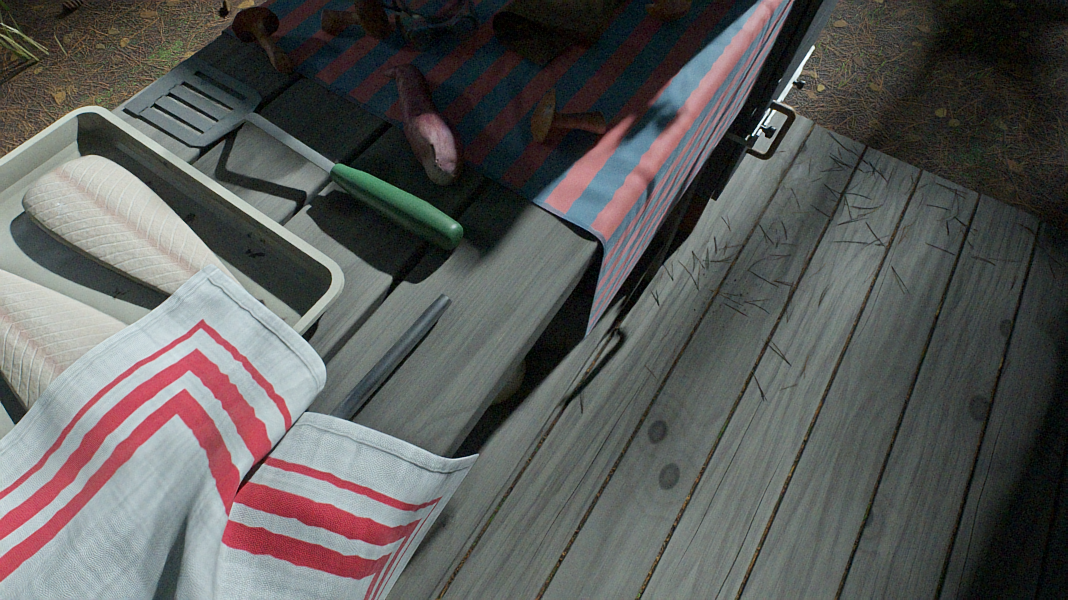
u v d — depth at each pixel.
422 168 0.364
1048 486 0.888
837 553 0.842
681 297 1.055
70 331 0.291
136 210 0.328
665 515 0.867
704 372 0.982
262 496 0.241
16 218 0.343
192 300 0.304
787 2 0.488
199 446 0.252
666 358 0.995
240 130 0.380
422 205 0.321
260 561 0.234
